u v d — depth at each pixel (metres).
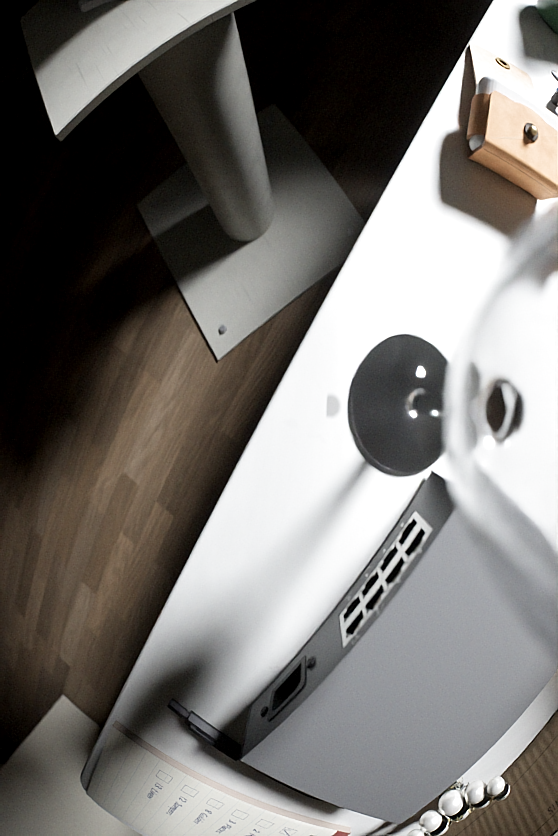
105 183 0.931
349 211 0.869
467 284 0.162
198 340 0.924
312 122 0.877
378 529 0.170
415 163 0.162
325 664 0.139
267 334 0.910
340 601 0.173
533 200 0.156
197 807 0.180
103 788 0.188
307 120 0.878
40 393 0.971
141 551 0.959
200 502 0.939
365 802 0.130
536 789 0.126
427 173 0.161
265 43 0.873
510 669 0.122
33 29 0.202
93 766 0.196
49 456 0.975
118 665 0.988
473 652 0.123
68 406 0.962
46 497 0.982
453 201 0.161
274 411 0.172
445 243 0.162
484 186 0.159
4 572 1.019
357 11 0.840
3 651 1.049
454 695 0.125
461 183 0.160
